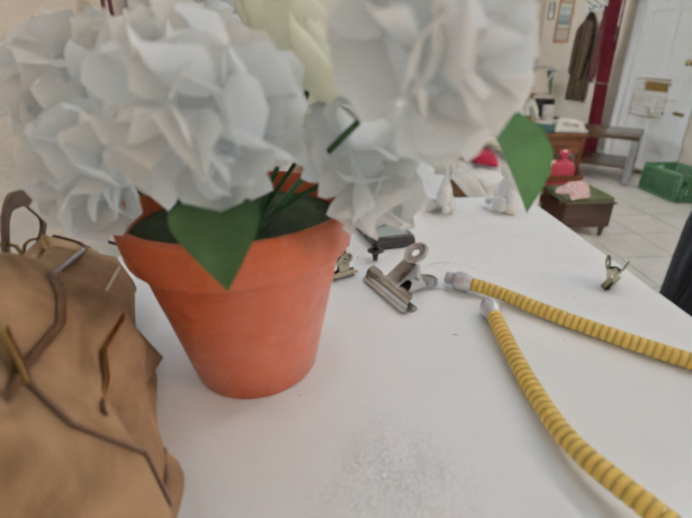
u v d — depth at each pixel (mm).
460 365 328
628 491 210
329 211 206
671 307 398
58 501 140
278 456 255
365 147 186
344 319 387
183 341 276
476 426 274
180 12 155
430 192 222
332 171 197
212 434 270
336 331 370
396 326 376
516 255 505
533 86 2945
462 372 321
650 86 3976
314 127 198
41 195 192
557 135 2853
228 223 168
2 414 135
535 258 497
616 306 401
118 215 216
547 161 168
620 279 449
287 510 224
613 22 4123
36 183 193
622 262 2401
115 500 157
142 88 142
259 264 220
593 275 458
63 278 214
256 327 253
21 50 205
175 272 219
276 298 246
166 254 213
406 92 125
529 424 274
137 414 213
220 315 243
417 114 130
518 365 308
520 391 302
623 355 335
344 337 362
